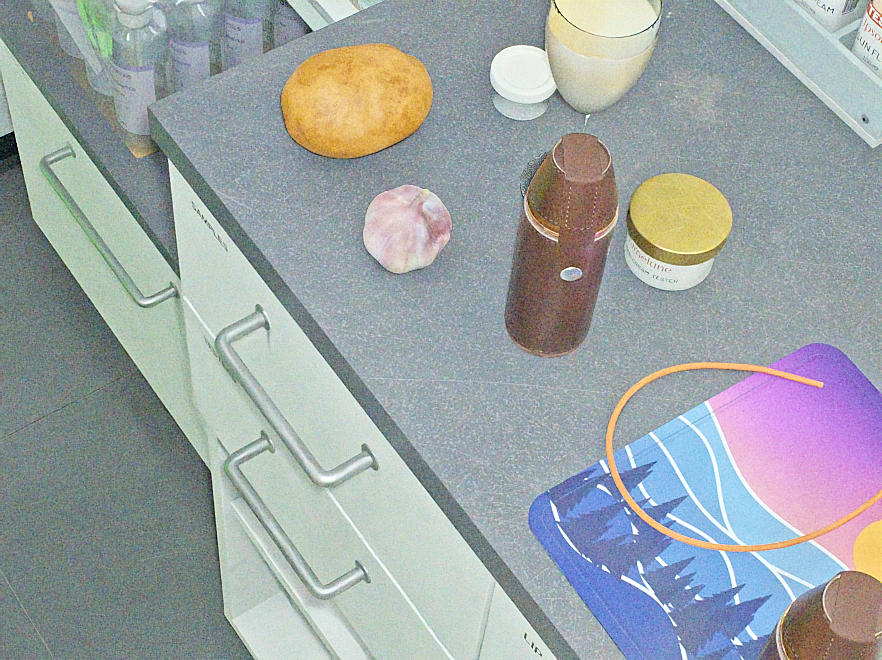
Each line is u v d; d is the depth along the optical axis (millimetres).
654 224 1011
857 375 1008
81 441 1998
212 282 1166
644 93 1136
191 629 1867
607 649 895
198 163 1073
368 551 1144
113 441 2001
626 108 1127
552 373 997
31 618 1862
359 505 1112
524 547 927
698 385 999
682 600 912
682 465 963
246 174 1070
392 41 1148
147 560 1913
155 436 2009
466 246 1048
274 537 1185
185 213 1144
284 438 1043
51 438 1997
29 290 2121
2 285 2123
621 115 1123
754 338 1022
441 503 965
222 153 1079
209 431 1465
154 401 2038
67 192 1708
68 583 1889
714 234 1009
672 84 1143
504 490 948
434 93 1123
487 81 1132
